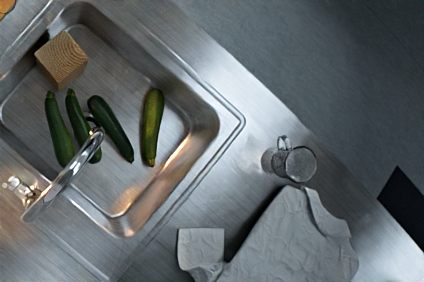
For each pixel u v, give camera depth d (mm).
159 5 1110
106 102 1235
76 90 1271
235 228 1084
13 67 1108
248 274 1014
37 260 1008
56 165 1261
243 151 1093
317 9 2042
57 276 1012
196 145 1170
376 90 2023
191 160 1124
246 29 2036
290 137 1094
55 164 1261
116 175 1260
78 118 1225
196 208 1086
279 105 1098
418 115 2017
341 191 1088
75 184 1258
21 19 1109
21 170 1089
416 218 1982
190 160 1130
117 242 1080
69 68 1067
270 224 1038
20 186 1022
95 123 1266
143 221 1099
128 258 1078
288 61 2029
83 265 1077
